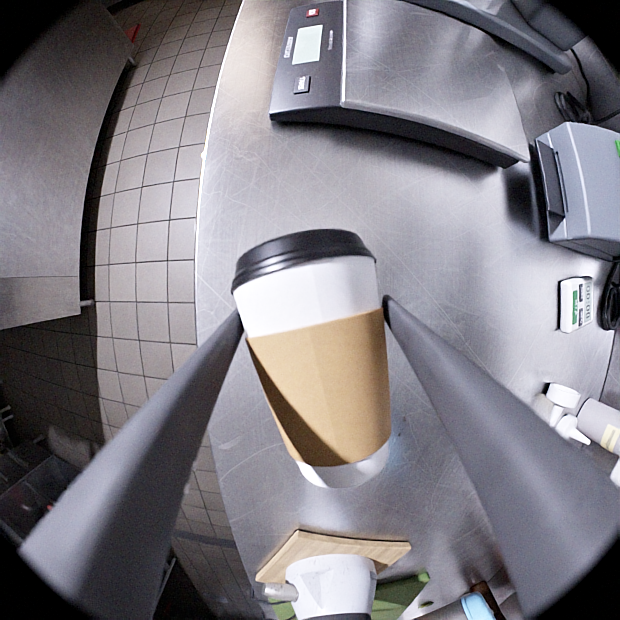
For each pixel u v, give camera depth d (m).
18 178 0.426
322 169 0.175
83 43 0.398
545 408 0.210
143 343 1.081
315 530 0.213
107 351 1.078
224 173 0.172
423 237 0.183
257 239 0.179
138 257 1.036
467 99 0.130
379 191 0.178
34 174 0.502
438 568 0.243
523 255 0.187
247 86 0.163
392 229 0.181
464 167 0.177
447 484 0.212
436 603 0.280
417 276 0.186
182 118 0.964
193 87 0.942
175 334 1.083
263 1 0.145
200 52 0.905
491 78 0.127
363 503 0.209
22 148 0.393
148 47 0.861
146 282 1.051
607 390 0.207
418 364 0.068
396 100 0.130
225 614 1.503
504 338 0.195
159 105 0.944
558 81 0.160
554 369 0.204
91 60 0.513
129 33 0.812
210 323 0.184
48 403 1.101
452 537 0.230
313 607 0.138
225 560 1.291
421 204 0.180
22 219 0.500
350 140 0.172
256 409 0.193
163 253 1.040
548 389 0.202
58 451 1.146
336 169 0.175
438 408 0.055
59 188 0.668
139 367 1.093
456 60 0.125
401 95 0.130
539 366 0.202
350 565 0.188
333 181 0.176
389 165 0.176
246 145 0.170
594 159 0.105
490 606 0.189
